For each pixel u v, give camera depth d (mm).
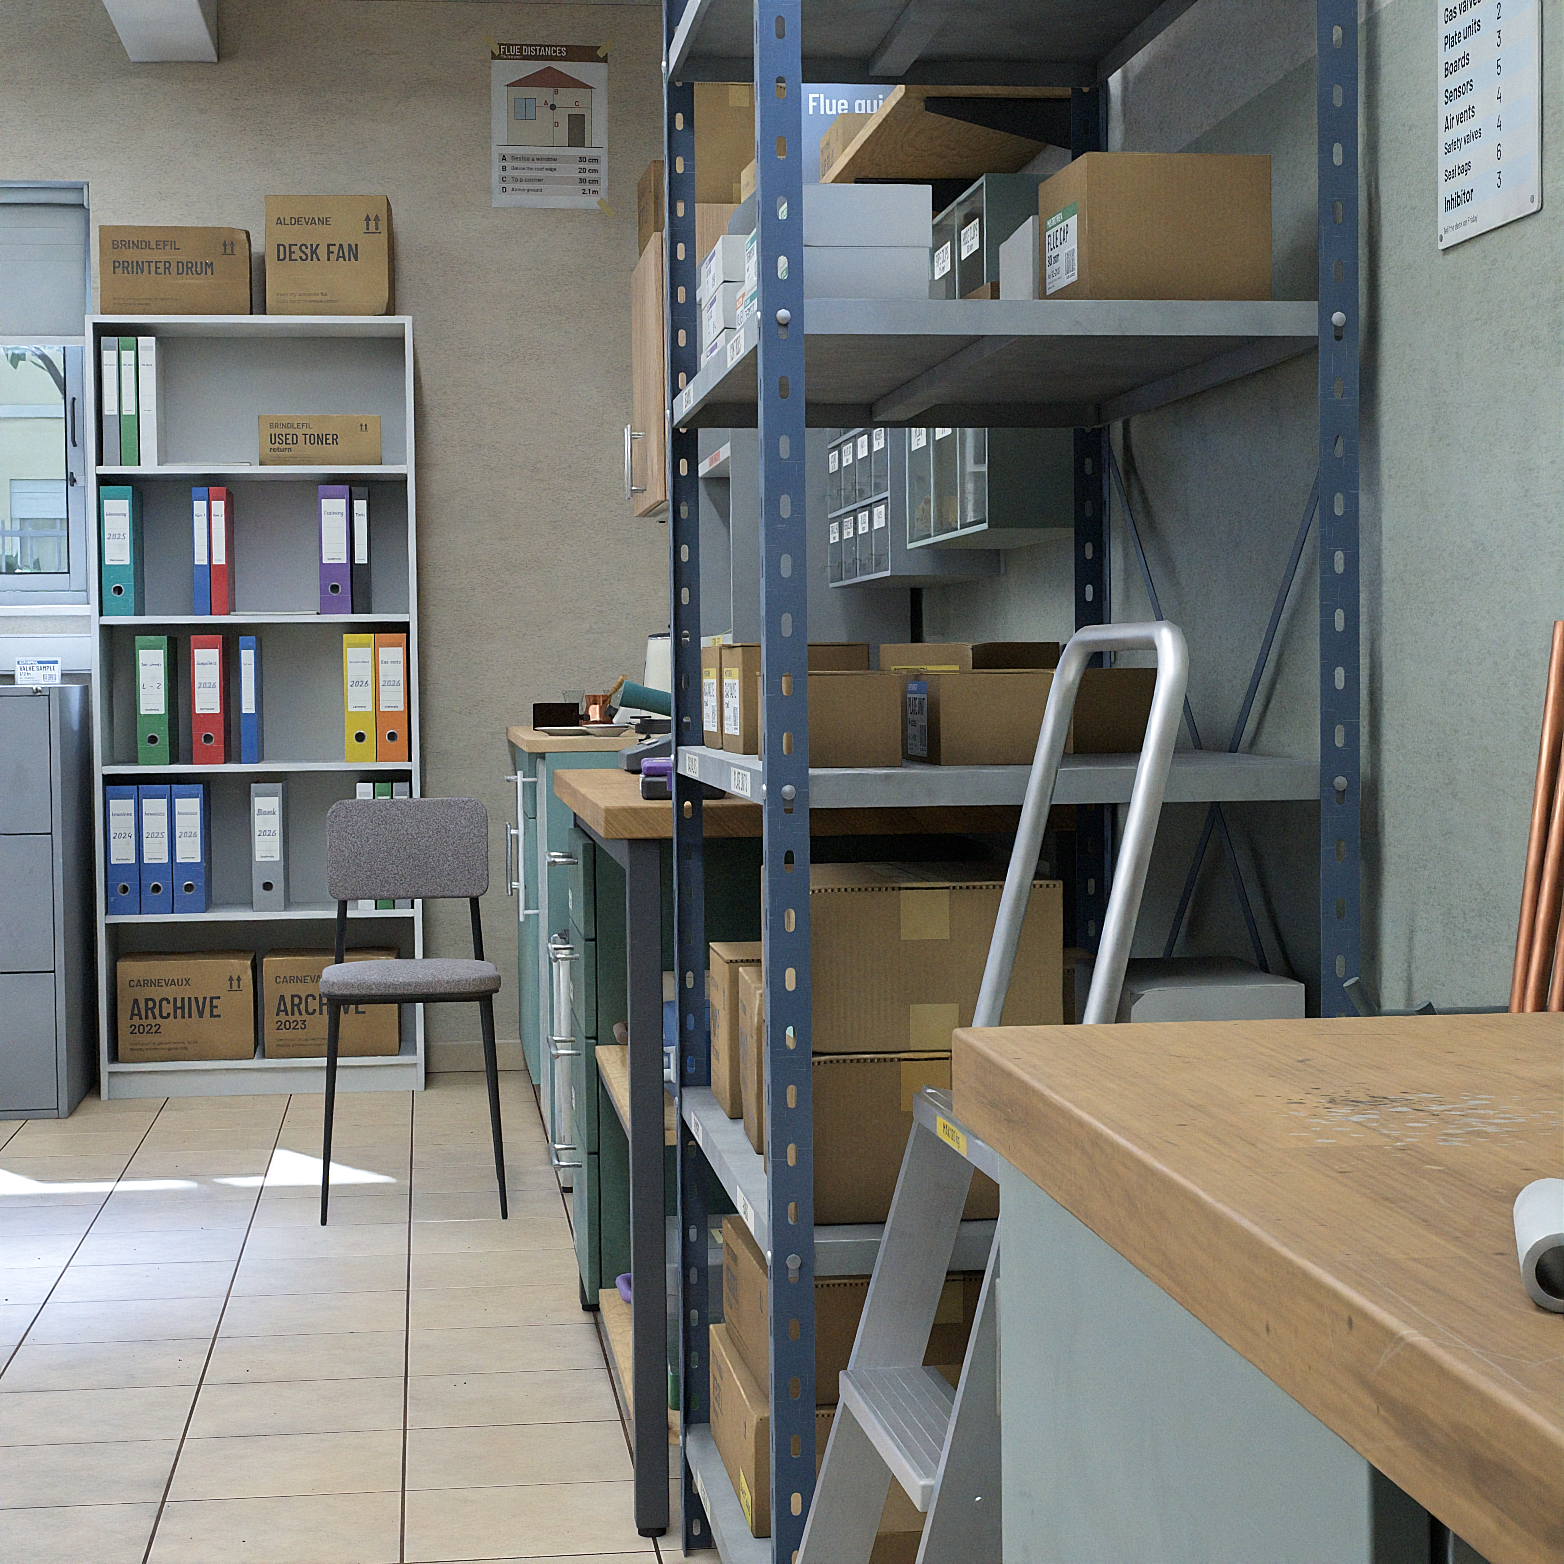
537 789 6474
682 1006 3365
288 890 7315
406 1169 6011
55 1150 6303
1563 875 1851
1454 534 2311
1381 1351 692
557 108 7417
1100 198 2522
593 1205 4219
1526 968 1889
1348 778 2484
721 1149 2920
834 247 2494
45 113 7261
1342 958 2611
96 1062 7359
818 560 4737
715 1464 3207
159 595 7309
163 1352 4407
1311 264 2669
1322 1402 739
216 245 7026
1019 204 3441
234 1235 5322
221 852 7352
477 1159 6126
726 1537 2937
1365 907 2545
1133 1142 947
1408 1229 796
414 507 7081
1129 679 2880
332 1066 5408
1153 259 2532
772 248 2406
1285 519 2762
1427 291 2364
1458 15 2272
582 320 7447
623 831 3381
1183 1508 947
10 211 7324
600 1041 4210
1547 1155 913
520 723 7467
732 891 4226
